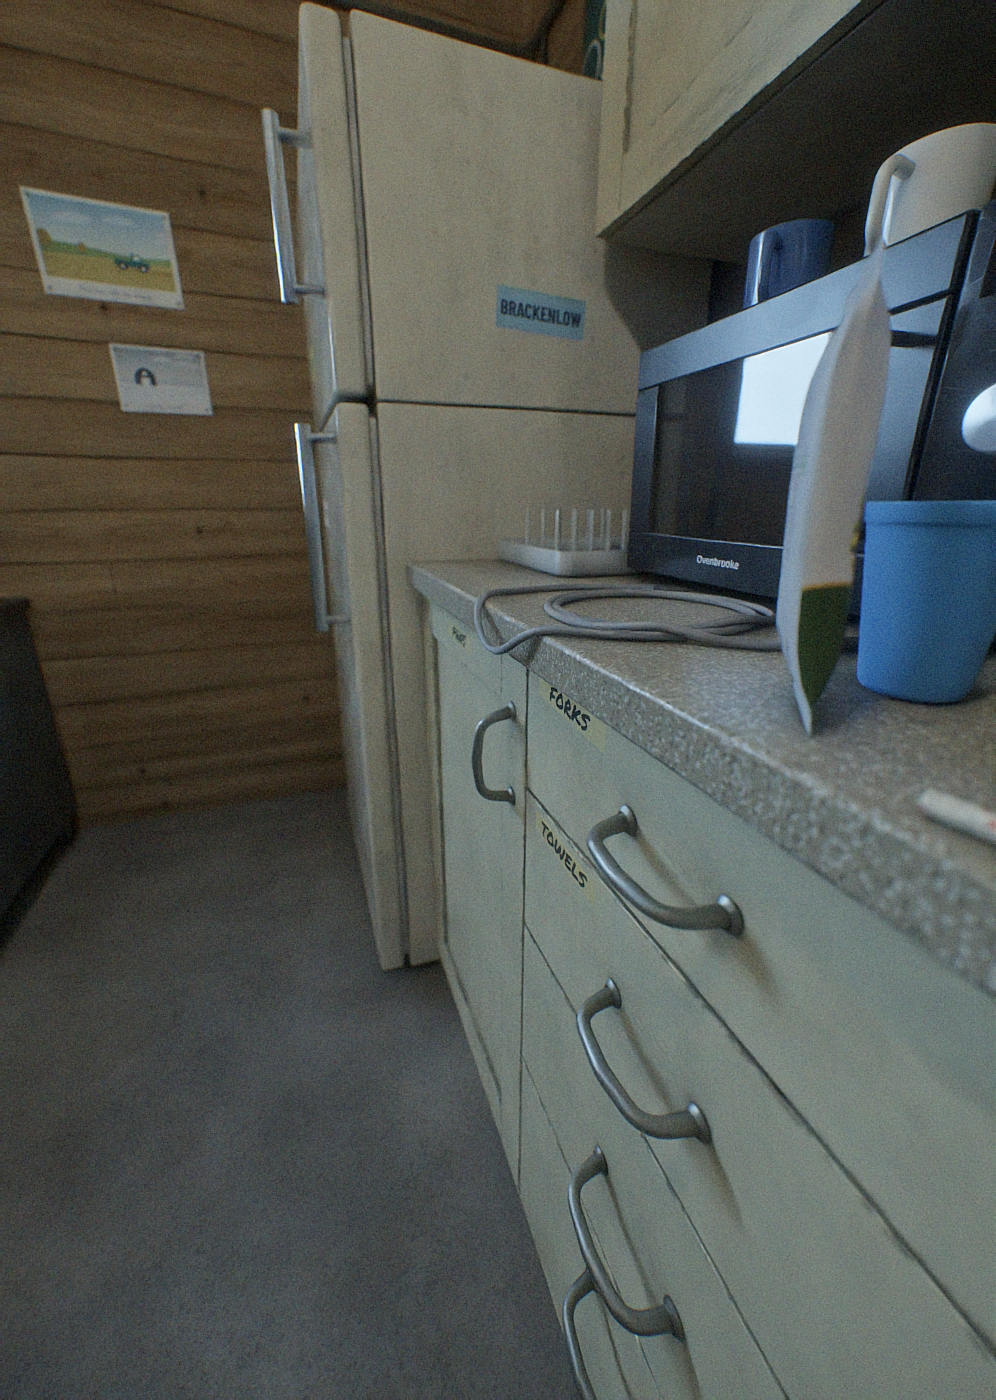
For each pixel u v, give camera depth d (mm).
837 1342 265
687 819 328
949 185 441
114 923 1402
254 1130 945
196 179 1447
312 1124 952
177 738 1812
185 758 1838
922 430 382
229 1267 785
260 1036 1106
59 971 1264
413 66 783
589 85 862
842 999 239
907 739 247
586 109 869
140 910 1445
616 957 429
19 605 1514
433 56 788
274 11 1413
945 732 254
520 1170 748
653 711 306
